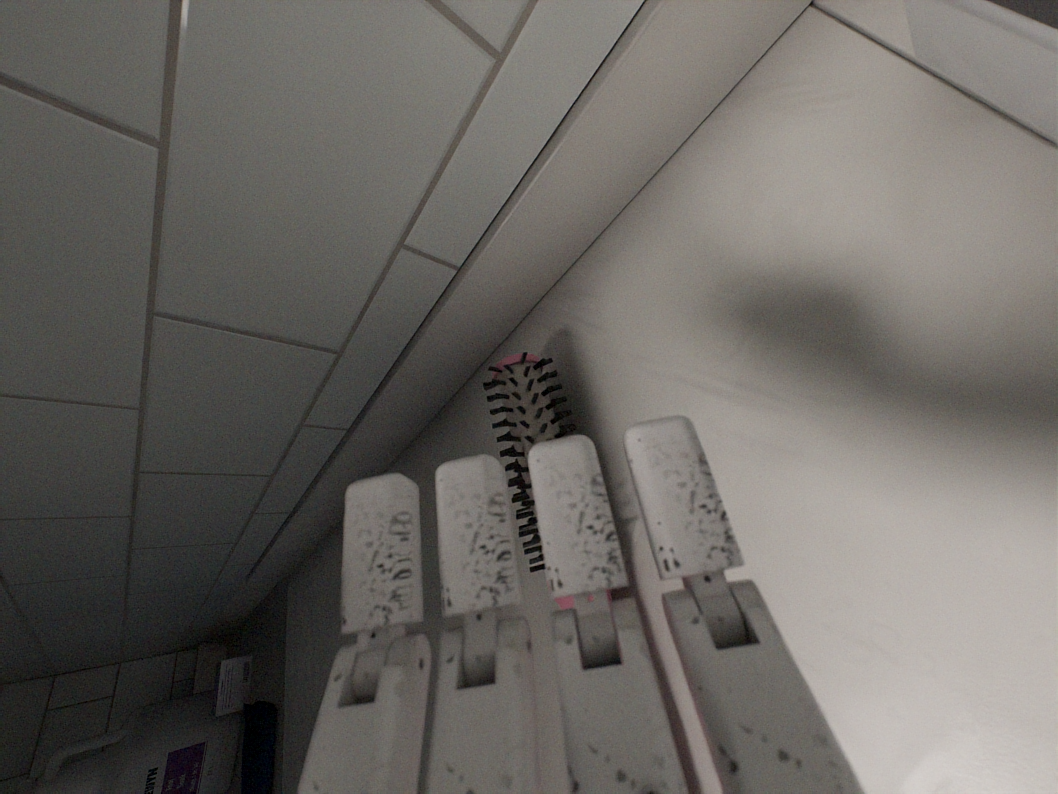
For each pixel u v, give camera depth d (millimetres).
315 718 498
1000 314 120
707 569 67
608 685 60
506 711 60
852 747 131
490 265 246
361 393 331
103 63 141
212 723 777
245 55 148
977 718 113
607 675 61
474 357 317
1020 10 88
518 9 157
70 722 850
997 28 97
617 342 228
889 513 132
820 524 146
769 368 166
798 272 163
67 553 430
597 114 189
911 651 124
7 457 288
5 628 567
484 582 72
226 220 194
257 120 165
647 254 221
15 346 220
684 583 74
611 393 226
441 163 197
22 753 797
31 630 601
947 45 115
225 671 768
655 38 170
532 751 59
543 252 248
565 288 267
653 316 212
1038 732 105
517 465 216
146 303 218
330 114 169
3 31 129
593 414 233
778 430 160
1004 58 102
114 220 182
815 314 157
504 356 308
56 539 400
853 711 132
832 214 157
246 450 357
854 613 135
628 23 170
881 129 149
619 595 203
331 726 64
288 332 259
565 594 69
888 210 144
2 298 197
